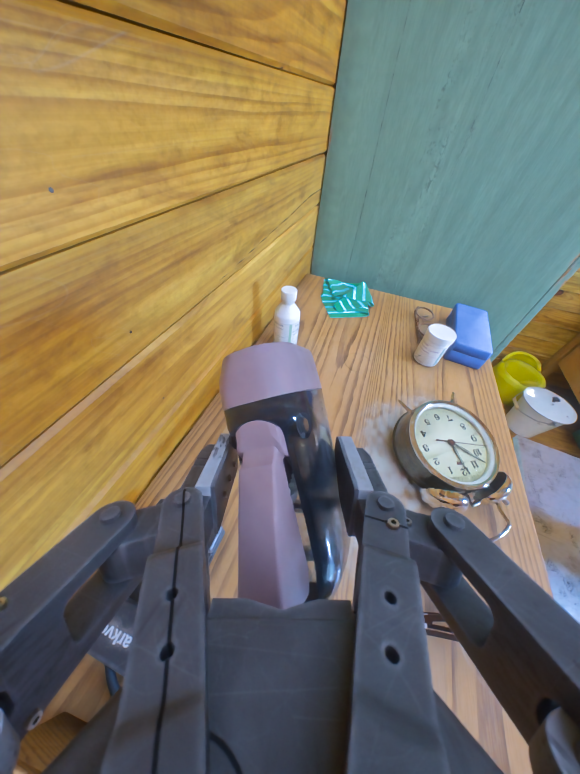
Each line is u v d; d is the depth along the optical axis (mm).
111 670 196
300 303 600
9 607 52
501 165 476
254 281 415
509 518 309
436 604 74
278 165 370
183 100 195
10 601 53
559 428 1442
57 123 132
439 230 575
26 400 158
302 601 83
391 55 434
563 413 1226
